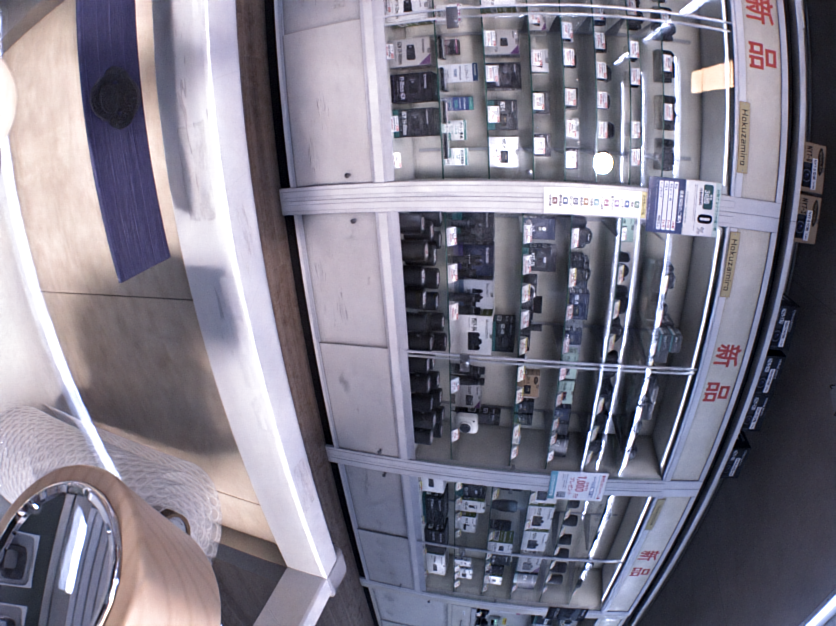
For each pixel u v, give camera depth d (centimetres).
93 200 27.0
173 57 18.4
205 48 17.9
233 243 22.2
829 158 125.3
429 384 213.7
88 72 11.7
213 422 32.6
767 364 153.1
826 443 125.0
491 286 204.6
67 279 31.9
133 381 34.2
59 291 33.1
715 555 208.6
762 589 143.3
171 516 25.6
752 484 185.9
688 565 245.6
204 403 32.0
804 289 155.6
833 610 81.6
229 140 20.8
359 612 298.2
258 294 24.8
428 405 213.1
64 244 30.1
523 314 181.0
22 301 32.8
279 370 27.4
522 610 263.5
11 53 23.7
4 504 28.7
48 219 29.7
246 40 142.2
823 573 101.4
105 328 32.5
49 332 36.4
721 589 186.1
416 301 190.6
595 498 202.0
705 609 196.9
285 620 30.4
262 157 165.7
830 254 132.4
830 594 90.8
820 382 136.9
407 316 197.4
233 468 34.6
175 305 28.4
